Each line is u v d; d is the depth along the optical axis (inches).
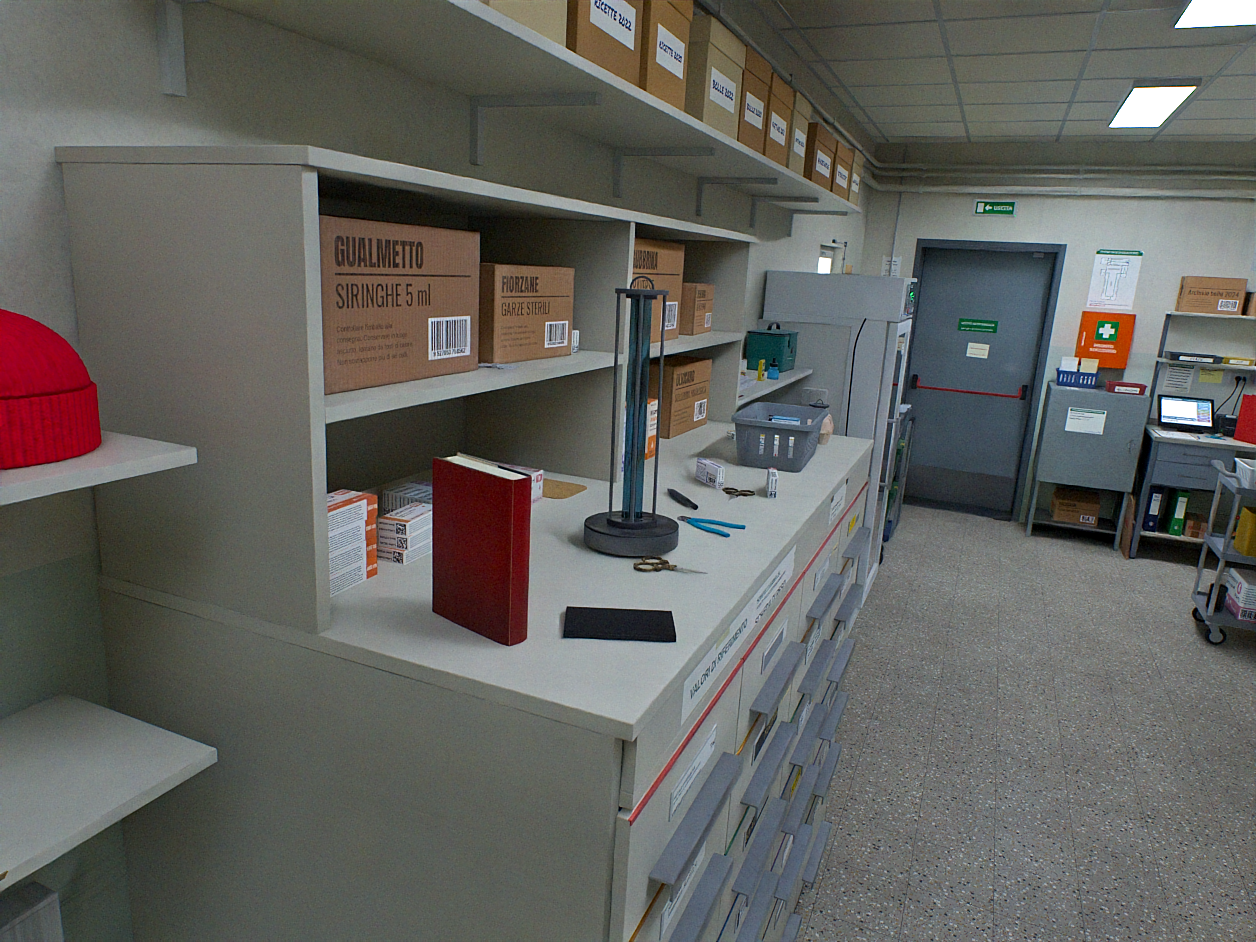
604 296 68.82
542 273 60.56
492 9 48.62
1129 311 246.01
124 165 39.54
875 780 126.05
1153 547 250.09
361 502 46.23
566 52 56.89
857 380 161.34
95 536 46.16
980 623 186.71
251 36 50.61
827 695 92.64
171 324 40.36
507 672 37.92
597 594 47.43
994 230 255.96
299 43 53.95
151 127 45.68
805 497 70.62
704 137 86.36
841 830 114.22
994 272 267.23
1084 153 242.81
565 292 63.68
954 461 283.29
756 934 63.70
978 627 184.47
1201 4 119.14
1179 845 115.09
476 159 72.02
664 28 71.79
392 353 46.12
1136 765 134.01
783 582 60.03
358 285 42.86
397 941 42.54
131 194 39.73
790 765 75.23
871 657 166.90
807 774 84.41
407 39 53.44
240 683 43.48
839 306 159.98
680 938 44.89
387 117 62.32
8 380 31.81
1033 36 143.62
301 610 40.64
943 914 100.08
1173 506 235.70
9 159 39.52
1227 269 234.67
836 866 107.20
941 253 272.32
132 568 45.17
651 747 37.42
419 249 47.03
